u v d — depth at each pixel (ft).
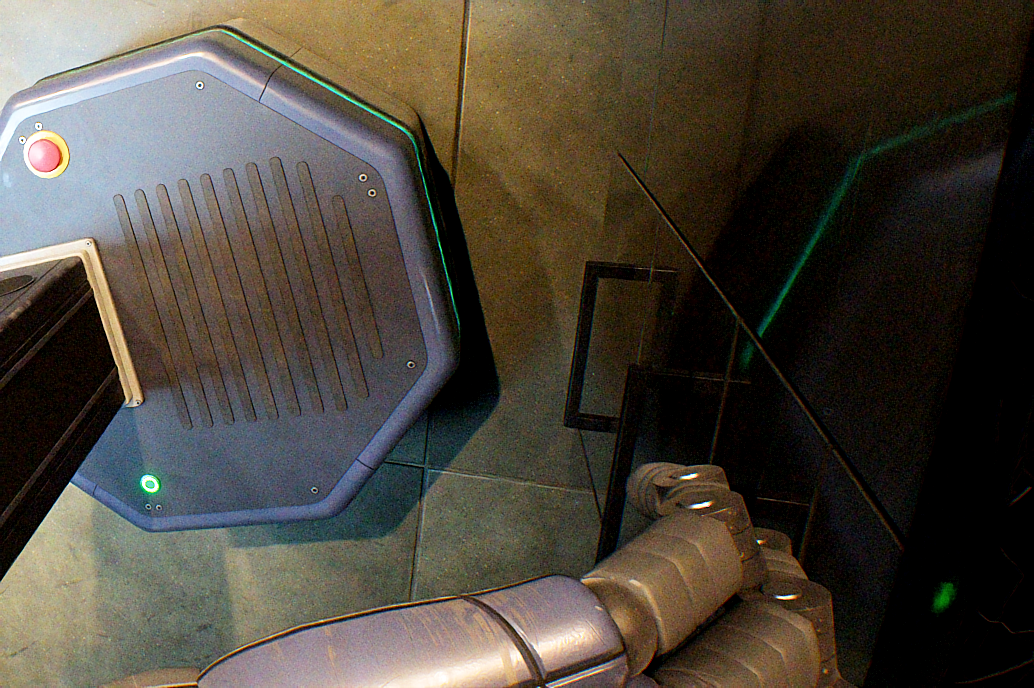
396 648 0.451
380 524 3.899
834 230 1.256
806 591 0.534
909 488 0.994
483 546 3.752
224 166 2.919
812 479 1.254
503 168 3.359
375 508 3.889
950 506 0.715
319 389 2.991
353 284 2.861
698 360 1.839
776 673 0.483
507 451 3.617
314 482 3.082
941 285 0.968
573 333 3.411
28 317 2.713
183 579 4.341
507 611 0.457
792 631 0.504
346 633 0.464
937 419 0.951
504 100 3.298
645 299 2.325
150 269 3.105
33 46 3.929
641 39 2.588
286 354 3.003
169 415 3.221
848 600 1.107
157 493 3.321
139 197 3.048
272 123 2.827
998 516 0.651
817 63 1.353
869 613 1.051
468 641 0.448
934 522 0.736
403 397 2.893
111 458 3.355
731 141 1.740
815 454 1.253
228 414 3.131
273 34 3.380
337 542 3.995
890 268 1.087
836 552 1.156
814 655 0.506
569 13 3.147
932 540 0.736
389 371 2.889
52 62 3.916
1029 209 0.646
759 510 1.437
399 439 2.962
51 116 3.096
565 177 3.286
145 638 4.513
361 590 4.011
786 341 1.396
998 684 0.670
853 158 1.212
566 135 3.250
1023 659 0.659
